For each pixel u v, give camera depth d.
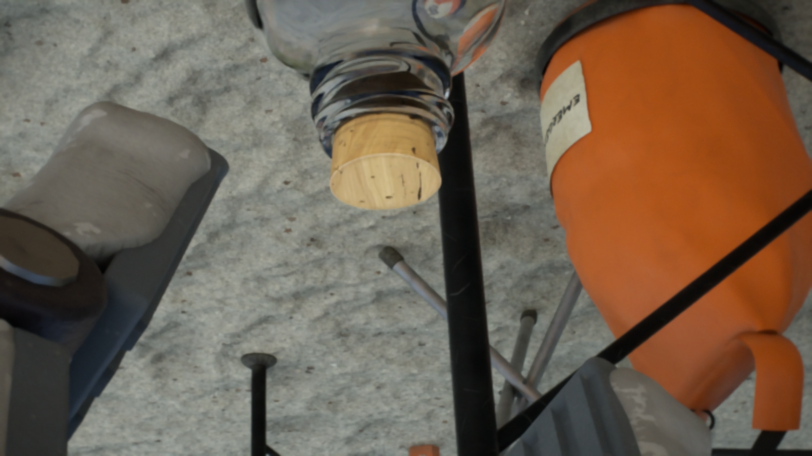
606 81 1.325
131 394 2.190
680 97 1.289
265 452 2.001
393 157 0.194
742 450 1.813
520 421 0.785
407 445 2.402
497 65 1.492
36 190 0.098
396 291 1.923
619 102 1.305
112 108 0.117
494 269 1.879
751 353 1.189
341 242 1.804
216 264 1.842
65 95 1.510
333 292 1.919
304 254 1.827
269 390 2.192
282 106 1.544
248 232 1.774
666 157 1.257
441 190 0.853
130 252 0.096
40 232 0.088
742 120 1.274
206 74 1.488
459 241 0.827
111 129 0.113
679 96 1.290
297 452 2.420
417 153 0.195
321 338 2.040
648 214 1.241
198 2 1.386
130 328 0.092
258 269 1.857
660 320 0.841
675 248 1.218
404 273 1.794
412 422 2.321
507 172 1.675
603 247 1.280
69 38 1.426
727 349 1.193
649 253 1.236
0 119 1.543
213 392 2.192
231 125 1.571
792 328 2.070
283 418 2.289
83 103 1.524
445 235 0.835
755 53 1.348
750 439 2.453
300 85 1.512
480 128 1.593
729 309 1.180
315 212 1.738
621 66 1.327
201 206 0.115
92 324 0.085
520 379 1.731
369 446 2.407
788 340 1.152
